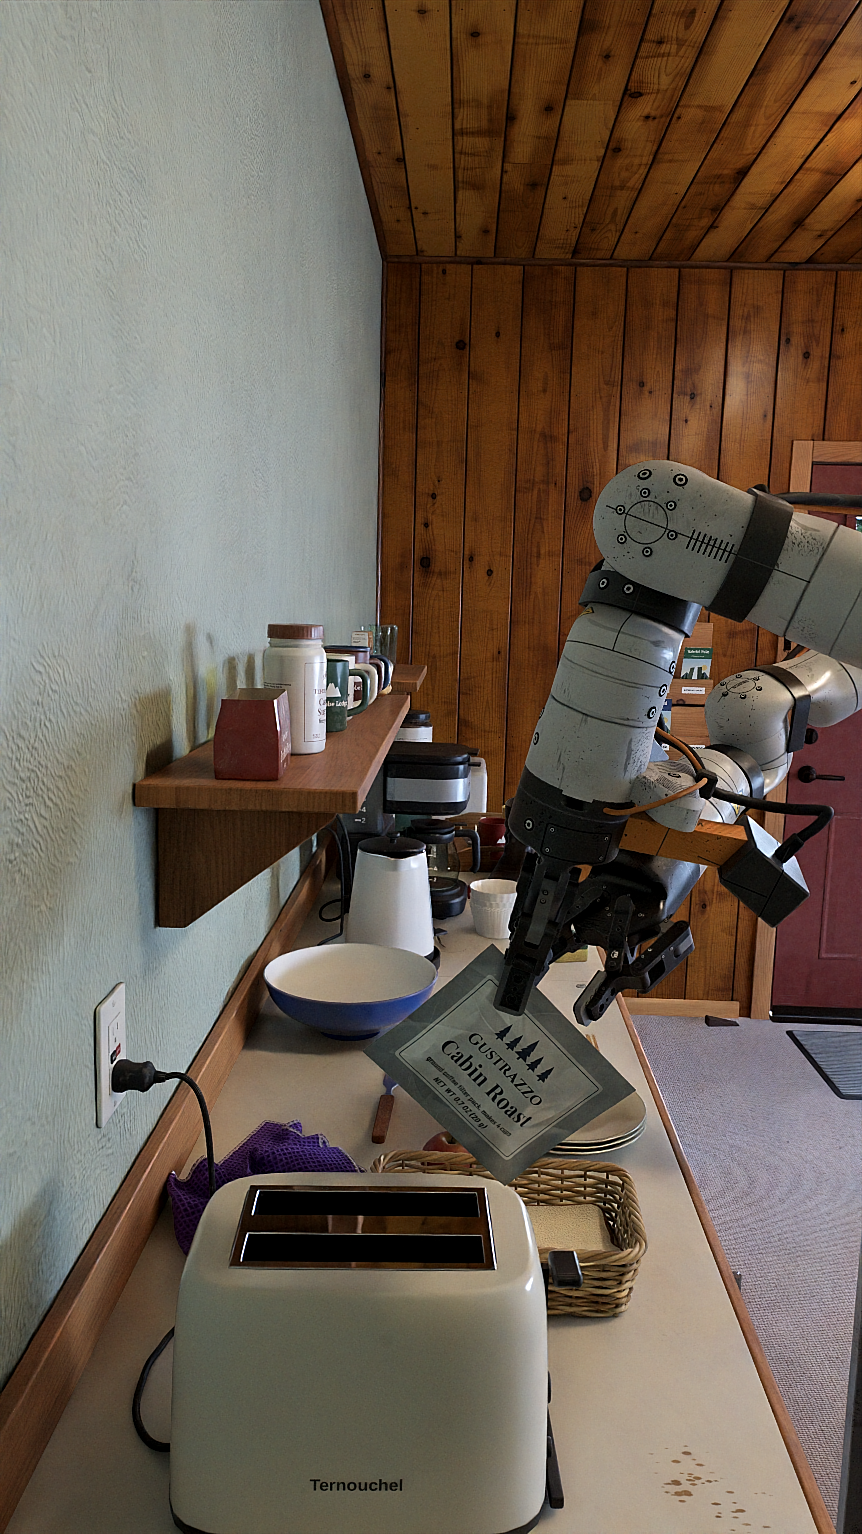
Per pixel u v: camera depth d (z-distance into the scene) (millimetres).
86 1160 949
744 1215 2766
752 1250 2618
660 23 2189
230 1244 762
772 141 2727
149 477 1075
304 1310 712
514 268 3720
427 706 3948
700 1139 3150
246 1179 847
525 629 3898
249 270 1526
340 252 2553
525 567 3866
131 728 1039
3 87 724
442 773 2125
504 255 3677
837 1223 2744
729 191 3061
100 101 905
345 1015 1488
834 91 2458
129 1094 1073
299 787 1044
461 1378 719
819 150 2774
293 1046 1553
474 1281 729
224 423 1397
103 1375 898
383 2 2148
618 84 2448
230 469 1440
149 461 1073
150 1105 1150
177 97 1138
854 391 3749
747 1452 836
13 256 745
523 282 3728
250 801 1042
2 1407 761
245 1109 1361
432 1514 730
